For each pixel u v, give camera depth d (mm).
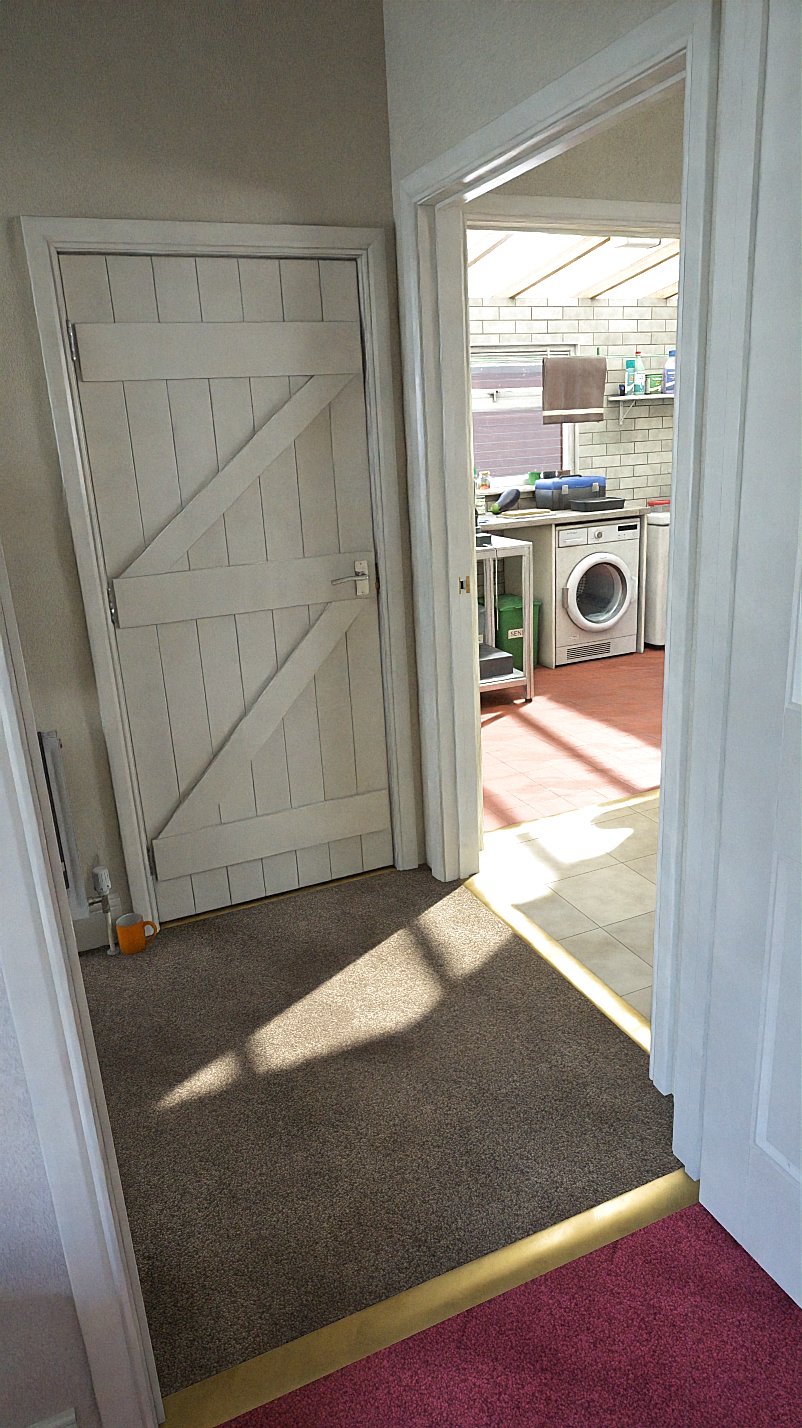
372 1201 1778
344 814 2970
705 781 1568
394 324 2617
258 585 2654
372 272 2538
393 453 2696
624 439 5972
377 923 2778
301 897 2959
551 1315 1532
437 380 2544
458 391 2578
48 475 2351
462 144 2107
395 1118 1989
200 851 2797
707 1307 1531
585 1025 2260
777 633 1305
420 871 3088
